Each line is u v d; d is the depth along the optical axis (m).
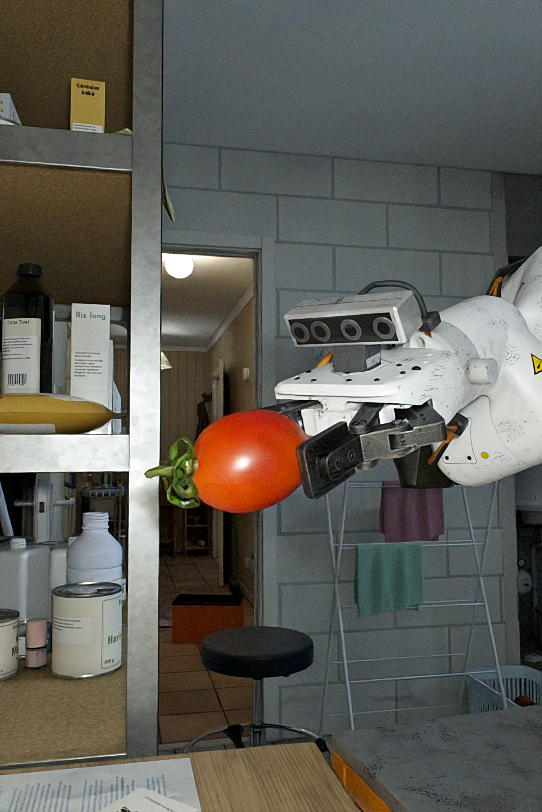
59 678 0.967
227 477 0.355
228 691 3.385
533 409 0.524
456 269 3.128
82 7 1.090
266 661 1.903
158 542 0.744
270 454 0.359
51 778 0.624
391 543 2.694
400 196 3.098
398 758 0.626
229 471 0.355
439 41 2.191
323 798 0.588
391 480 2.807
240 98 2.537
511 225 3.200
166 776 0.627
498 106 2.603
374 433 0.384
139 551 0.739
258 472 0.357
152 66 0.781
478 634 3.019
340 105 2.591
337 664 2.883
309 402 0.453
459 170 3.168
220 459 0.357
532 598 4.393
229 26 2.109
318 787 0.607
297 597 2.868
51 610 1.175
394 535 2.776
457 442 0.579
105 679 0.962
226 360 6.881
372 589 2.562
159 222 0.769
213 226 2.911
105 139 0.768
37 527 1.883
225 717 3.056
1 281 1.394
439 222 3.128
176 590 5.860
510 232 3.197
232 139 2.867
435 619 2.984
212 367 7.965
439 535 3.016
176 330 7.273
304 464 0.363
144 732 0.726
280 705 2.822
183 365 8.346
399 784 0.577
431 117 2.686
